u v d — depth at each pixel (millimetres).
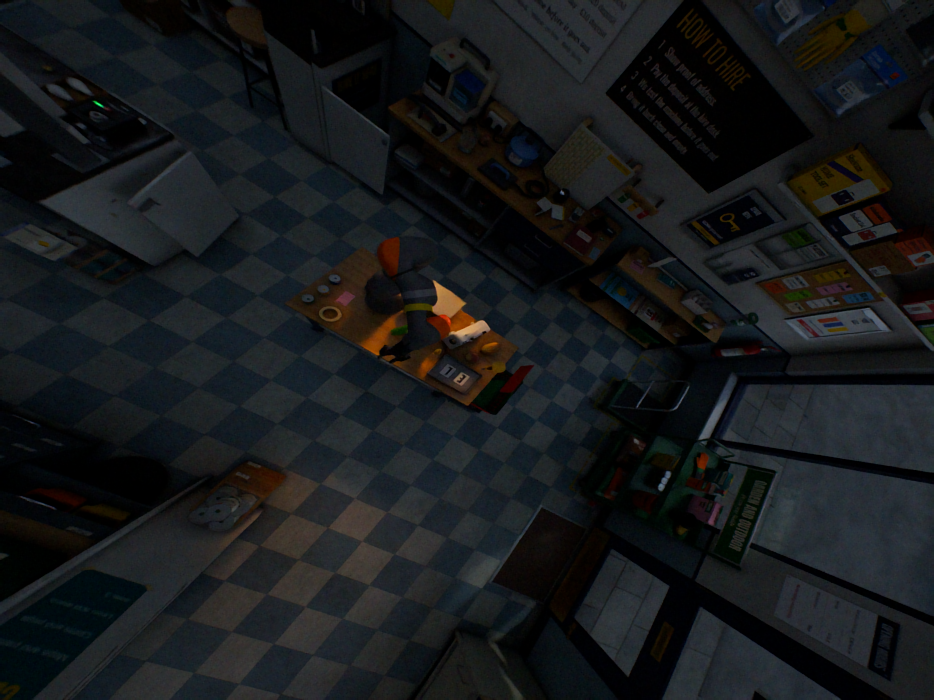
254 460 2165
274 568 2123
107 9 2217
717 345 3299
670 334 3195
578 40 1618
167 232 1786
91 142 1411
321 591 2199
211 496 1613
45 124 1189
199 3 2176
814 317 2430
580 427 3152
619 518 2904
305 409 2316
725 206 2007
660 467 2684
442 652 2422
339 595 2234
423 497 2527
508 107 2104
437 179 2490
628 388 3225
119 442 1935
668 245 2481
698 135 1744
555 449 3017
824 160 1511
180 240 1904
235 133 2400
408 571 2414
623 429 3134
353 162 2427
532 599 2730
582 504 3040
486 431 2793
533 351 3078
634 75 1643
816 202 1631
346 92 2128
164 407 2034
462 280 2910
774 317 2623
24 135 1334
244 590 2052
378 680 2248
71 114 1399
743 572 2003
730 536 2153
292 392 2301
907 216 1636
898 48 1194
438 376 1908
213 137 2343
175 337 2102
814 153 1587
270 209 2415
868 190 1491
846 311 2251
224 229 2193
